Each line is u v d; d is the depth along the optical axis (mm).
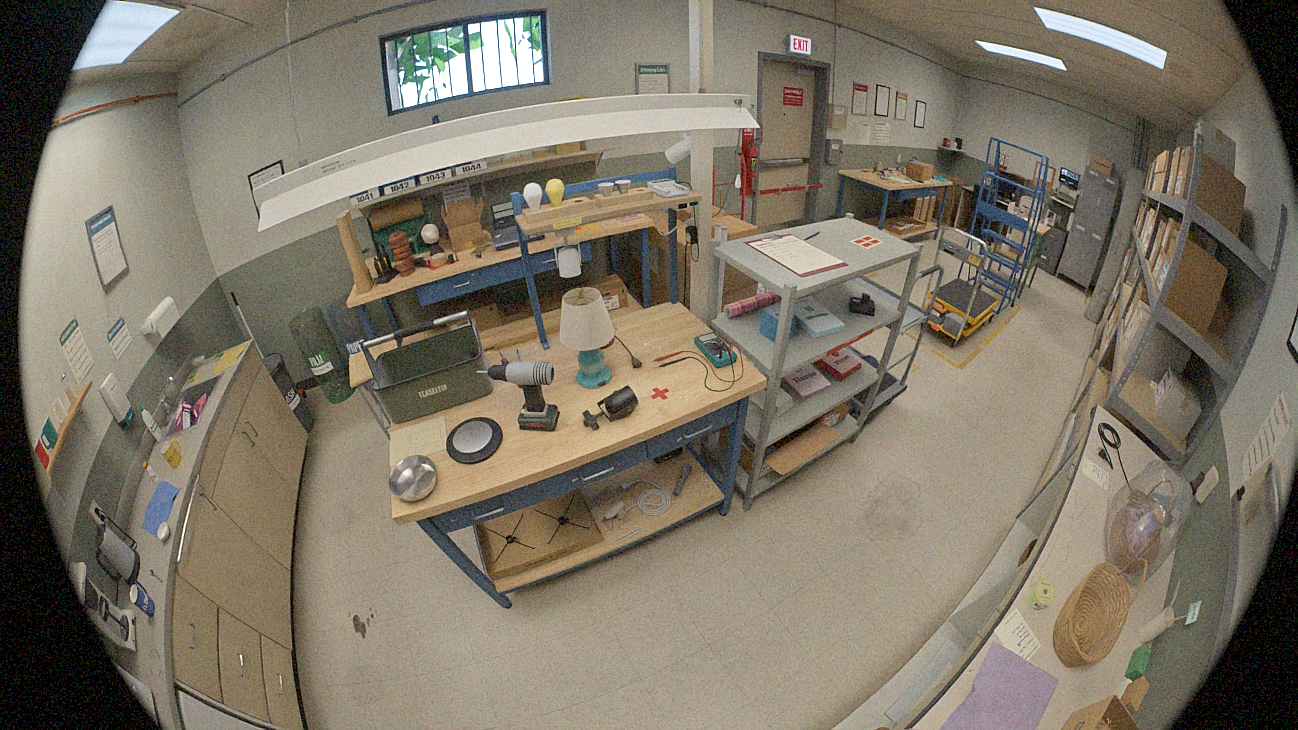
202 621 386
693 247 1542
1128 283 1866
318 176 573
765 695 1046
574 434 1093
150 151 708
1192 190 413
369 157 619
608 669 1167
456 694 979
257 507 1123
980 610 927
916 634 1136
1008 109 4114
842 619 1278
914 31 3523
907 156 4771
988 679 401
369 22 1574
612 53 2522
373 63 1750
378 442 2104
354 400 2414
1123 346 1143
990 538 1426
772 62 3297
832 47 3323
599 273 3439
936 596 1261
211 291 1571
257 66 1233
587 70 2514
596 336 1131
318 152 1830
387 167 629
